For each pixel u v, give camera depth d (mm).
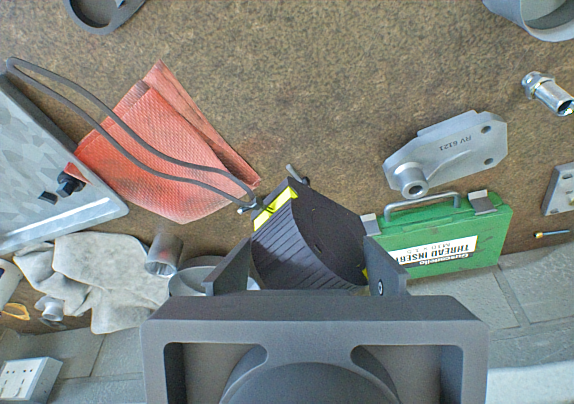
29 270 447
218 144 342
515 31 256
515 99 301
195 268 500
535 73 276
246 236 465
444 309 90
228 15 251
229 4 245
